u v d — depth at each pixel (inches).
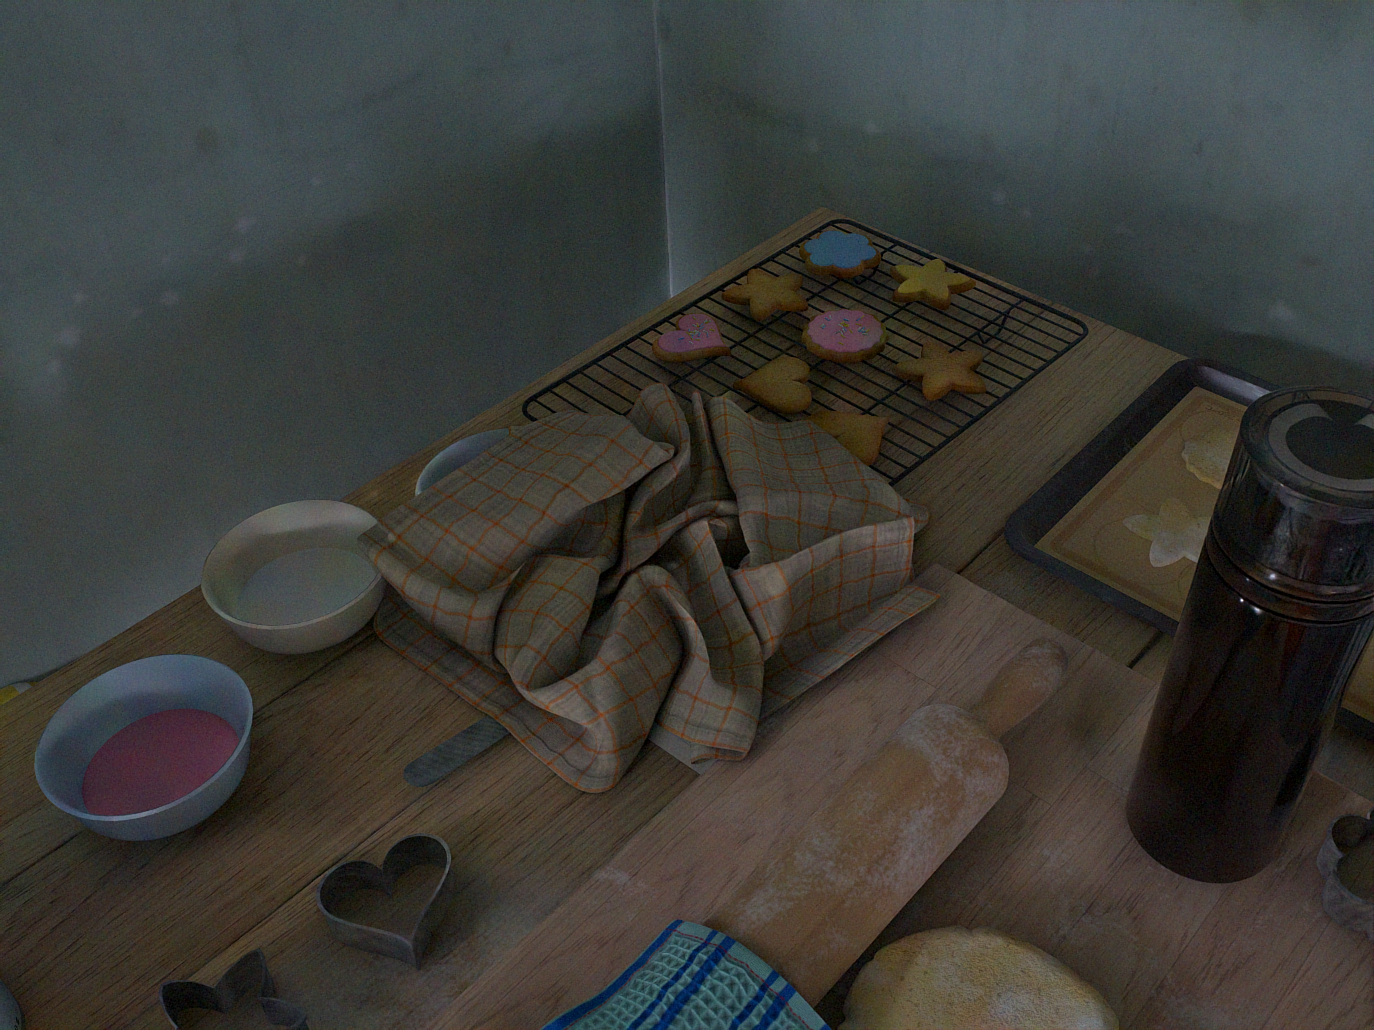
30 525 43.73
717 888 26.62
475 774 29.77
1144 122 41.85
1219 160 40.77
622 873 26.94
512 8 48.83
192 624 33.47
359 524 33.48
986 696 28.05
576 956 25.63
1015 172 46.14
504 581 31.84
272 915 27.32
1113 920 25.84
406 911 27.29
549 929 26.07
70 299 41.29
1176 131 41.26
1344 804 27.62
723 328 42.27
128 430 44.85
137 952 26.80
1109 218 44.48
